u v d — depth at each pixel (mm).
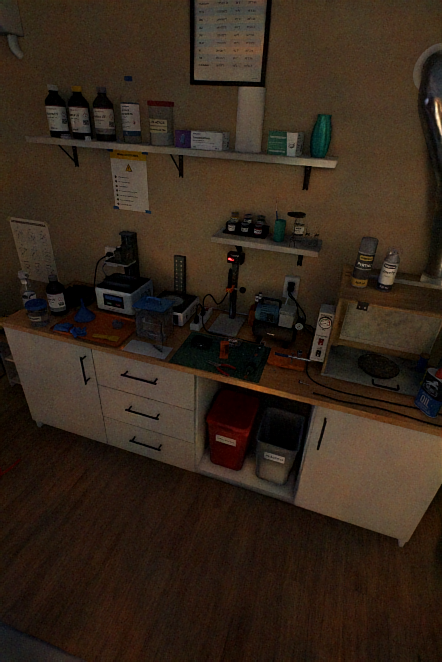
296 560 1666
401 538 1683
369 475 1558
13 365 2575
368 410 1401
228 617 1464
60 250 2259
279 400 2263
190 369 1582
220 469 1962
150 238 2009
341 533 1786
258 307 1726
